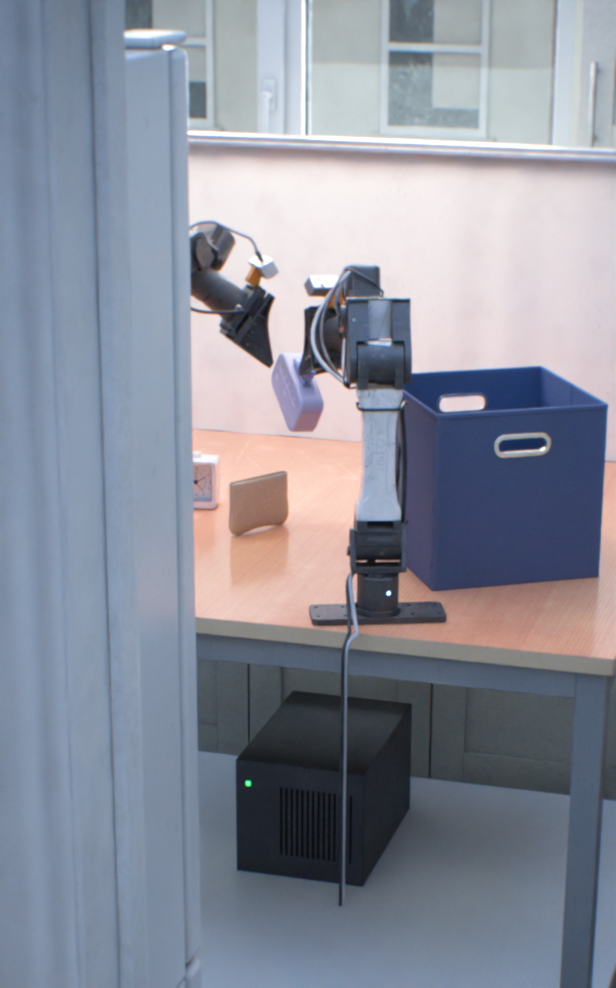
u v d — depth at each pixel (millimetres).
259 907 3690
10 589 1527
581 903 3106
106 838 1660
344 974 3465
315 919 3648
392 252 3946
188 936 2467
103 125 1481
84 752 1593
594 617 3121
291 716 3943
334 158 3916
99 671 1607
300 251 3994
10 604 1531
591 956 3151
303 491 3753
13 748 1572
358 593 3091
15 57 1399
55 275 1454
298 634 3076
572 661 2971
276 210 3981
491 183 3850
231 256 4036
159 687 2266
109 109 1479
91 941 1649
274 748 3797
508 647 2996
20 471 1498
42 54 1397
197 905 2481
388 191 3909
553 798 4137
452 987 3426
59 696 1555
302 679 4432
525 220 3855
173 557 2269
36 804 1589
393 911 3679
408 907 3693
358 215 3940
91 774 1612
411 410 3246
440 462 3160
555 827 4010
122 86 1499
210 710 4515
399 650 3039
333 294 3235
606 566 3354
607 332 3886
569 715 4298
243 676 4457
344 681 2997
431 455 3172
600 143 4141
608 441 3955
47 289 1450
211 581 3269
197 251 3320
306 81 4698
